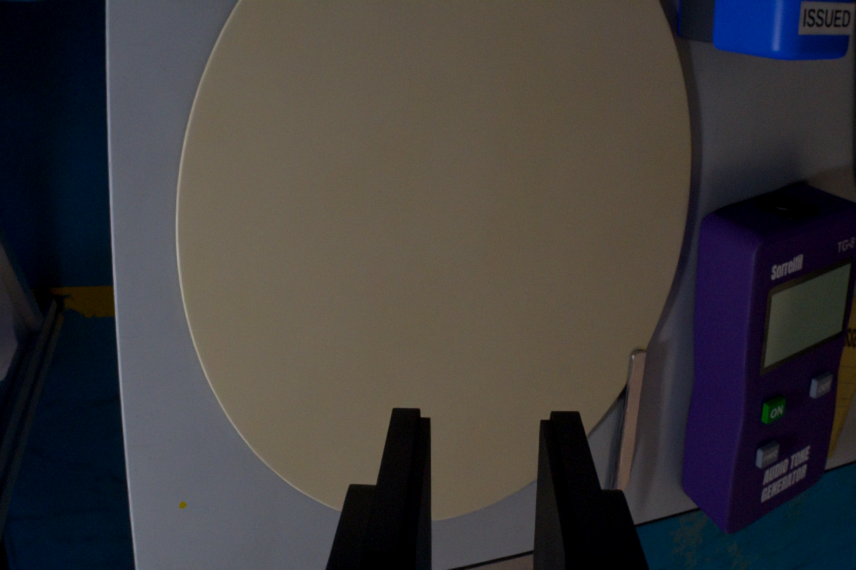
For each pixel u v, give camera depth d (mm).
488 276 327
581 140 326
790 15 269
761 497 406
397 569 85
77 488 1178
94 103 1012
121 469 1203
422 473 103
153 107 248
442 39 283
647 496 429
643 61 327
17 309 926
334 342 305
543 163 321
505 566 1665
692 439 416
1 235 902
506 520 384
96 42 987
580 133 324
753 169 383
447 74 289
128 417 279
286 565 333
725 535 2036
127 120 246
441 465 350
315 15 260
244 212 271
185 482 298
